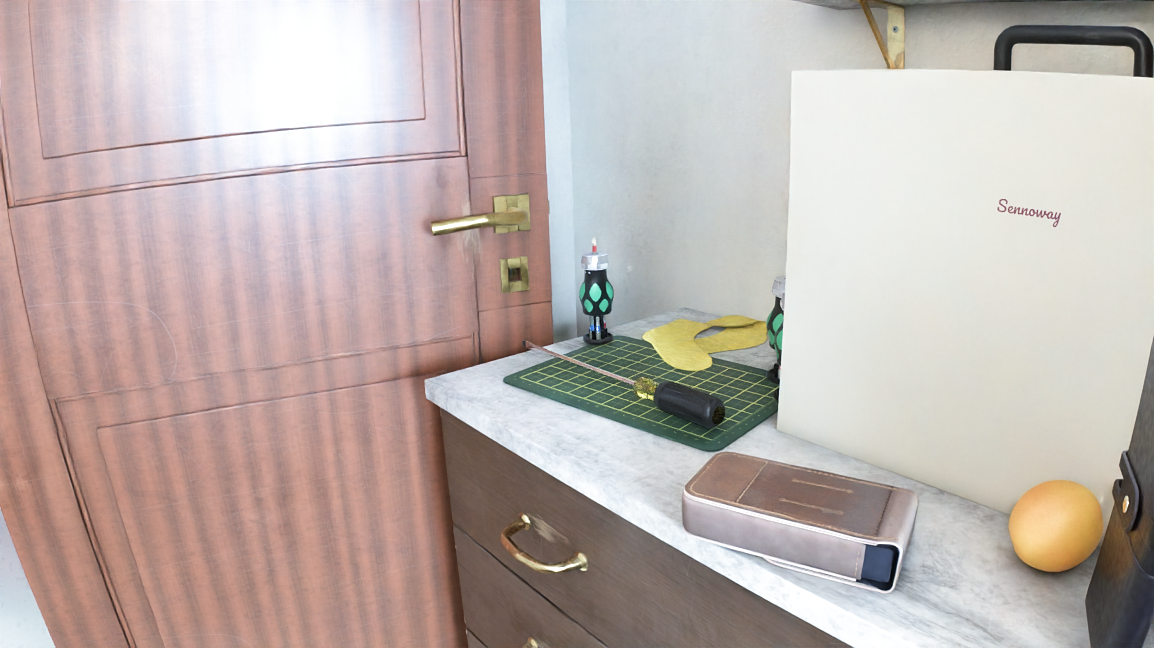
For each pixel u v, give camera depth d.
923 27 0.748
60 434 0.793
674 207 1.127
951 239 0.516
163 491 0.867
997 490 0.520
